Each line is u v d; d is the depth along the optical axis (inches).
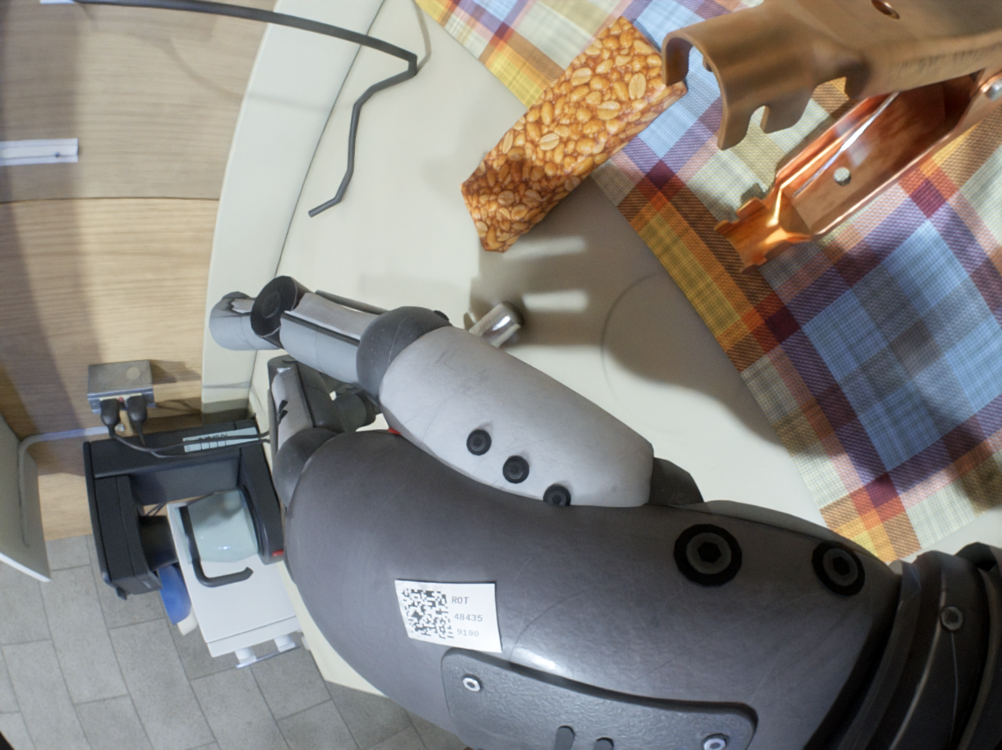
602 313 6.99
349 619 2.22
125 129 10.62
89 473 17.67
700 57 5.06
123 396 18.94
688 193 5.59
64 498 26.06
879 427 3.99
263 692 36.48
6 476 14.56
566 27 6.64
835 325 4.35
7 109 6.54
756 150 4.79
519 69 7.58
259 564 30.24
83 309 15.23
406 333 3.02
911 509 3.63
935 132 2.85
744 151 4.91
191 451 22.74
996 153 2.46
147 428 25.84
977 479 2.99
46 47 6.19
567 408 2.41
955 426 3.25
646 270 6.34
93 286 14.75
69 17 6.06
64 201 10.86
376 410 6.50
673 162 5.69
